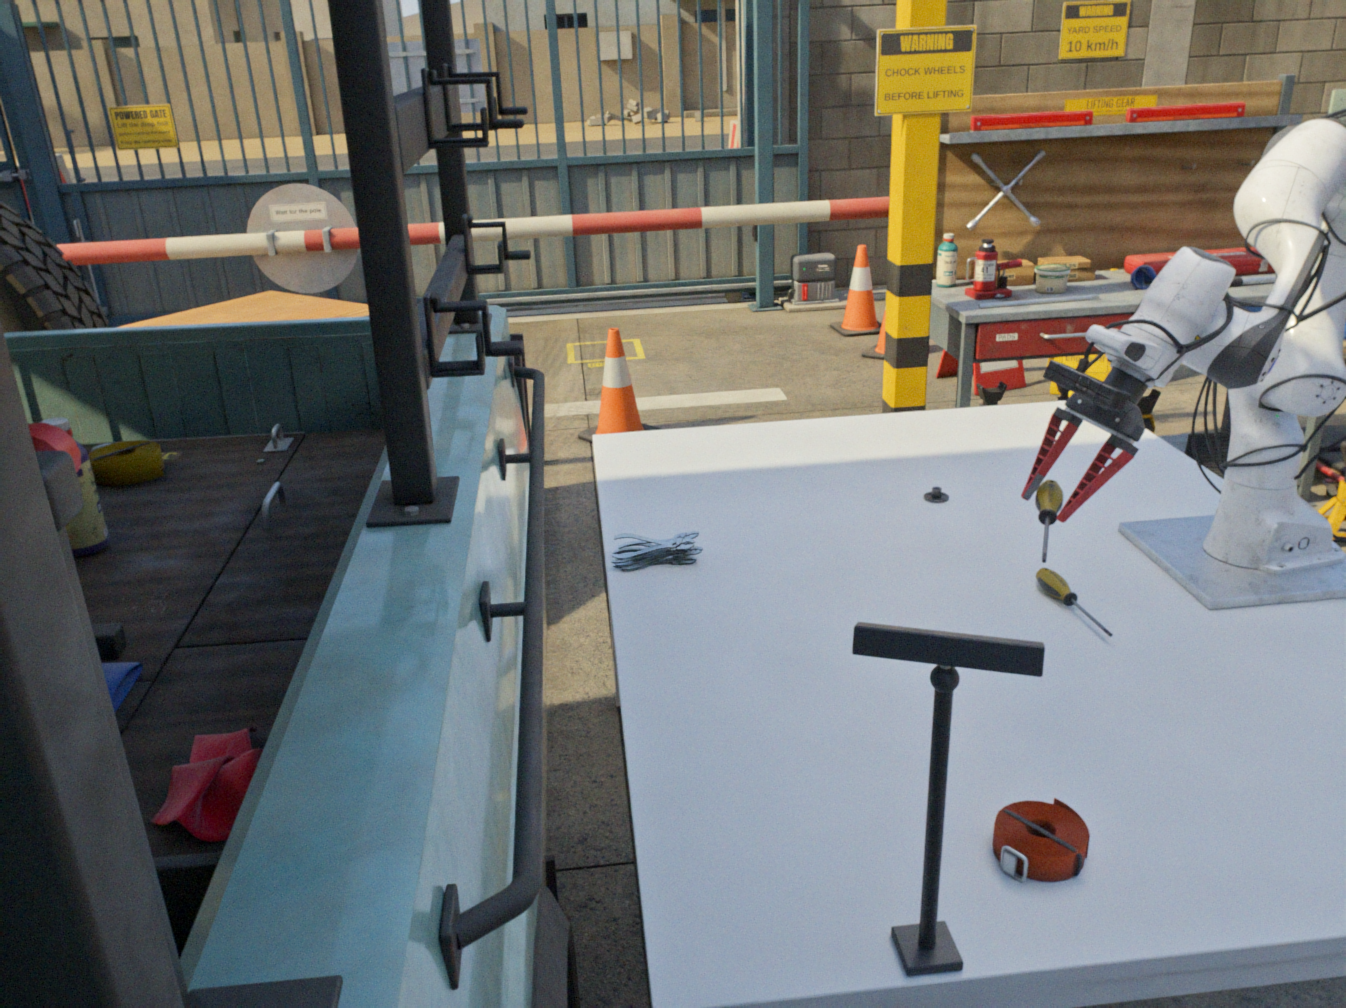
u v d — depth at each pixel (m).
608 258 7.182
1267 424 1.828
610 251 7.174
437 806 0.688
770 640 1.758
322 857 0.615
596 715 2.958
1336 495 4.055
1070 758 1.447
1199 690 1.579
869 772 1.437
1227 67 7.366
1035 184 3.970
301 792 0.669
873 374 5.747
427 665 0.803
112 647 1.164
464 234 1.536
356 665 0.804
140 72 6.475
